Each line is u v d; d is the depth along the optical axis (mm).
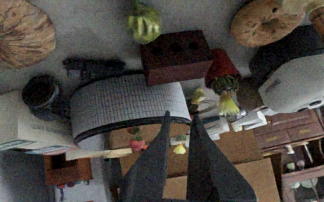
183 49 273
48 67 303
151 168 124
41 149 495
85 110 344
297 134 2350
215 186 119
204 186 133
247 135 1020
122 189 111
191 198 155
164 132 152
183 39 279
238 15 257
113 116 325
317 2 172
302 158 2644
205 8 251
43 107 300
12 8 186
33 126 345
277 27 275
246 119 764
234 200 113
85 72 310
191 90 495
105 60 315
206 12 258
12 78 309
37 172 4122
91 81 355
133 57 322
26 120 335
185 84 456
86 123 338
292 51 302
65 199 2793
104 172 3035
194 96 486
